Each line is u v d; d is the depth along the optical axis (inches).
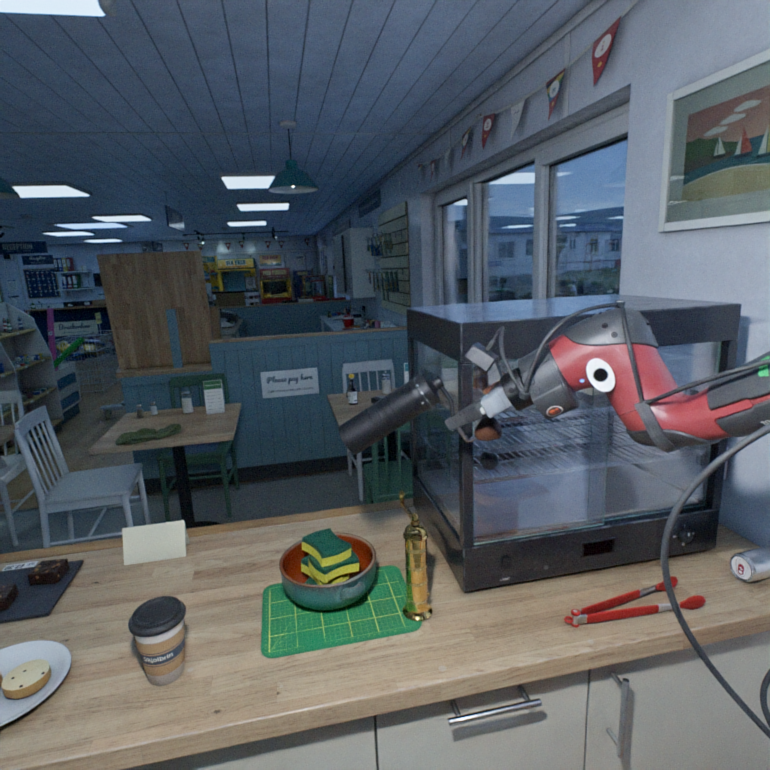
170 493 148.69
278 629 38.22
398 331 154.63
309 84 85.60
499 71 83.63
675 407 25.66
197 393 146.86
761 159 42.46
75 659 36.33
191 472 151.20
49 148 119.54
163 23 62.50
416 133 120.87
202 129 109.58
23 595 43.43
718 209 46.97
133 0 56.97
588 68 64.16
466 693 33.49
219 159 139.61
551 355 28.67
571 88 68.03
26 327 206.52
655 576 42.44
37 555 50.31
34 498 149.76
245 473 154.19
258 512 134.45
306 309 287.89
